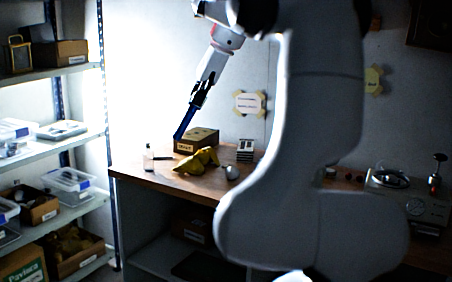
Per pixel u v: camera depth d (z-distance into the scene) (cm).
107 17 189.3
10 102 196.0
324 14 43.9
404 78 121.1
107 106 197.3
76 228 233.3
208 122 175.1
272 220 46.5
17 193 202.7
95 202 206.9
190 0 159.5
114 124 210.9
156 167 145.9
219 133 173.6
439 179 105.3
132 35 183.9
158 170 143.2
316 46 44.0
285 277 57.5
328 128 44.3
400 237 44.4
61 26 209.3
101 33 182.4
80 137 189.9
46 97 213.4
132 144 207.7
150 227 172.2
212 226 166.3
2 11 179.2
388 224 44.7
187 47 168.4
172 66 176.5
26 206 191.1
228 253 49.7
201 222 169.5
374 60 125.2
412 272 138.2
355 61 44.1
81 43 180.1
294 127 46.3
